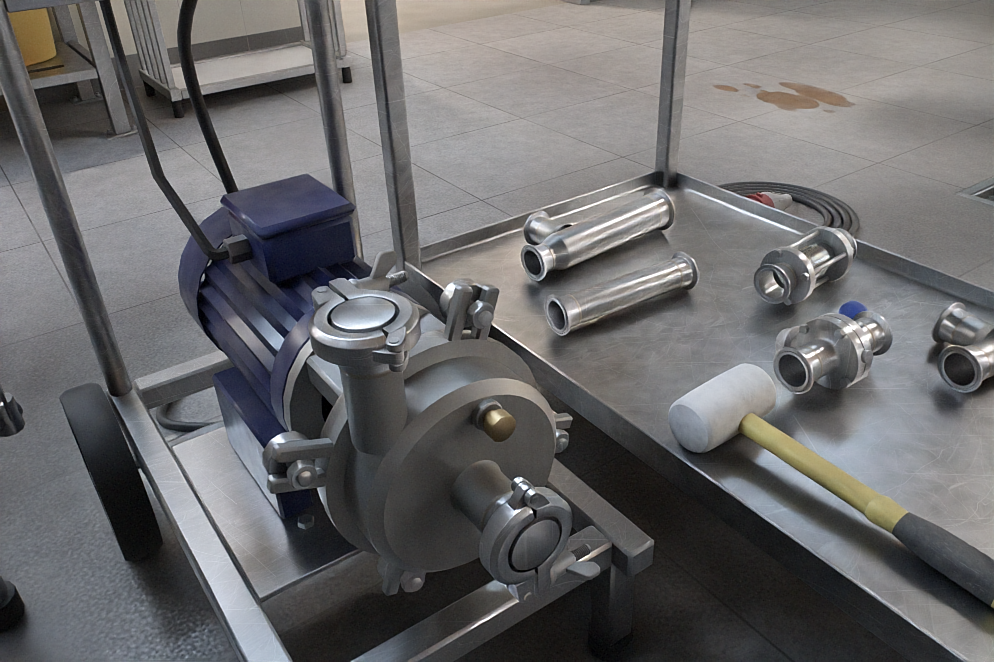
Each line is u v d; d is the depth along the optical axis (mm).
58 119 2400
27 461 1086
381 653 624
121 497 823
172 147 2146
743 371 815
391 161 1054
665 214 1192
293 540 718
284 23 2860
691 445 796
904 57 2608
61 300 1460
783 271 991
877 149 1931
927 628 622
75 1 751
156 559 930
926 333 965
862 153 1913
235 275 729
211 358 982
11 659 824
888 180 1772
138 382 945
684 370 921
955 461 777
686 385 897
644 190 1362
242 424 741
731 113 2201
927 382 884
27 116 758
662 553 908
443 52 2906
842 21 3070
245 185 1896
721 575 879
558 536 531
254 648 632
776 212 1224
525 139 2089
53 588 900
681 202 1314
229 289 732
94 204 1835
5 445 1116
